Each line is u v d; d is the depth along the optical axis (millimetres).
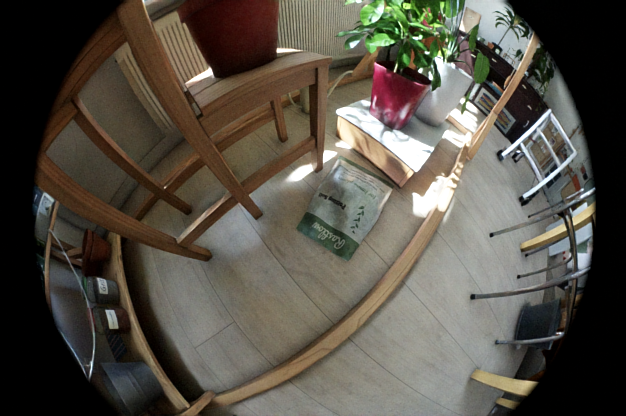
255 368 322
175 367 265
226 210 382
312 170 594
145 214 528
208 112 174
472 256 441
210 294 417
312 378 314
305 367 302
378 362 328
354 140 596
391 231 498
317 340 356
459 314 356
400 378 287
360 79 943
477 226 490
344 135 622
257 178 388
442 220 508
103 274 241
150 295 383
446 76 300
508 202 539
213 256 468
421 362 303
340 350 355
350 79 889
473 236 474
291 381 308
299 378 314
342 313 403
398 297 413
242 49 162
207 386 257
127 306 222
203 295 413
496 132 904
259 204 542
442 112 438
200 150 214
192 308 390
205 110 169
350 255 458
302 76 243
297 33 564
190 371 275
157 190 352
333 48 781
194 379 260
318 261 467
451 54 262
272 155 628
